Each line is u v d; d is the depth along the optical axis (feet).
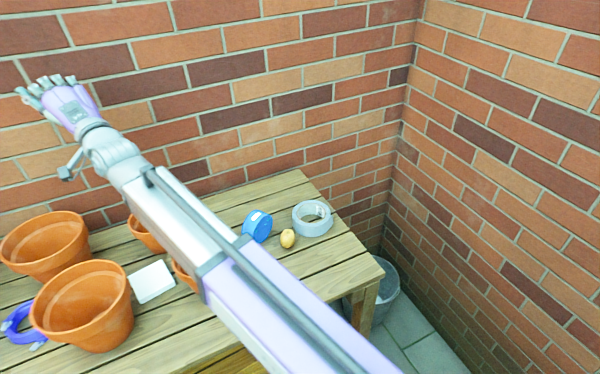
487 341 4.380
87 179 3.160
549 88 2.764
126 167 1.924
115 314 2.267
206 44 2.946
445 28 3.467
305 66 3.488
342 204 5.043
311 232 3.245
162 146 3.301
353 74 3.805
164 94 3.030
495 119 3.284
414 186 4.737
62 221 2.994
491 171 3.513
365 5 3.391
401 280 5.859
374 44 3.700
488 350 4.417
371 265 3.021
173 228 1.679
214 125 3.418
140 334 2.595
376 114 4.309
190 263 1.618
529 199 3.227
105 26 2.559
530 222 3.294
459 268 4.424
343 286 2.867
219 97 3.274
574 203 2.873
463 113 3.600
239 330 1.496
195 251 1.608
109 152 1.999
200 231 1.685
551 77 2.726
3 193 2.915
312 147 4.155
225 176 3.834
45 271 2.606
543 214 3.149
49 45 2.480
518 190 3.302
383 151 4.772
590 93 2.529
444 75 3.667
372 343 5.260
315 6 3.175
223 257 1.567
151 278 2.901
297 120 3.830
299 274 2.971
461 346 4.909
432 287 5.099
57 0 2.362
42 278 2.711
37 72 2.539
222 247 1.511
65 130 2.843
